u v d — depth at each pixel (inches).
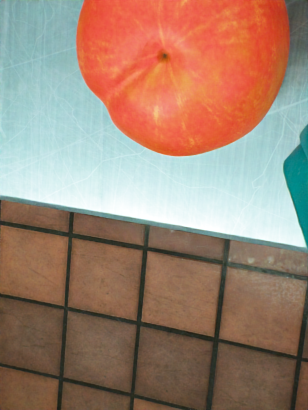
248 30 9.71
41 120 13.71
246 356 52.34
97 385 56.53
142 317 54.02
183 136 10.22
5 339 57.87
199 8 9.59
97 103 13.31
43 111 13.65
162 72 9.93
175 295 52.83
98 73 10.28
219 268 51.36
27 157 13.97
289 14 12.01
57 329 56.31
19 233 55.32
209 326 52.62
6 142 14.02
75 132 13.57
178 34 9.67
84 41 10.35
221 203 13.08
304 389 51.66
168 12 9.64
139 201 13.52
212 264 51.44
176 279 52.51
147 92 9.99
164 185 13.31
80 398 57.15
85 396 56.98
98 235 53.47
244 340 52.10
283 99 12.34
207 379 53.65
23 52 13.49
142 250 52.82
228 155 12.84
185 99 9.90
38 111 13.68
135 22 9.76
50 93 13.53
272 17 10.08
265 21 9.93
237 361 52.64
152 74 9.95
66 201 13.96
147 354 54.60
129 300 53.99
